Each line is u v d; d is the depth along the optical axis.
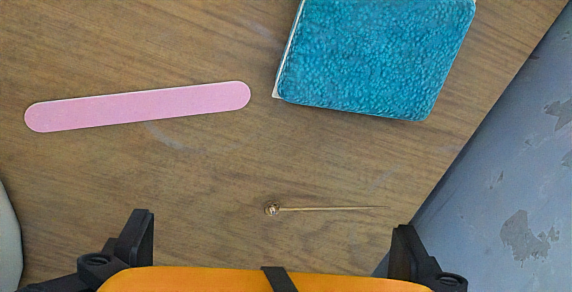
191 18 0.272
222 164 0.312
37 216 0.302
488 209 0.360
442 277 0.240
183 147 0.302
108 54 0.271
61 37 0.263
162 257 0.331
